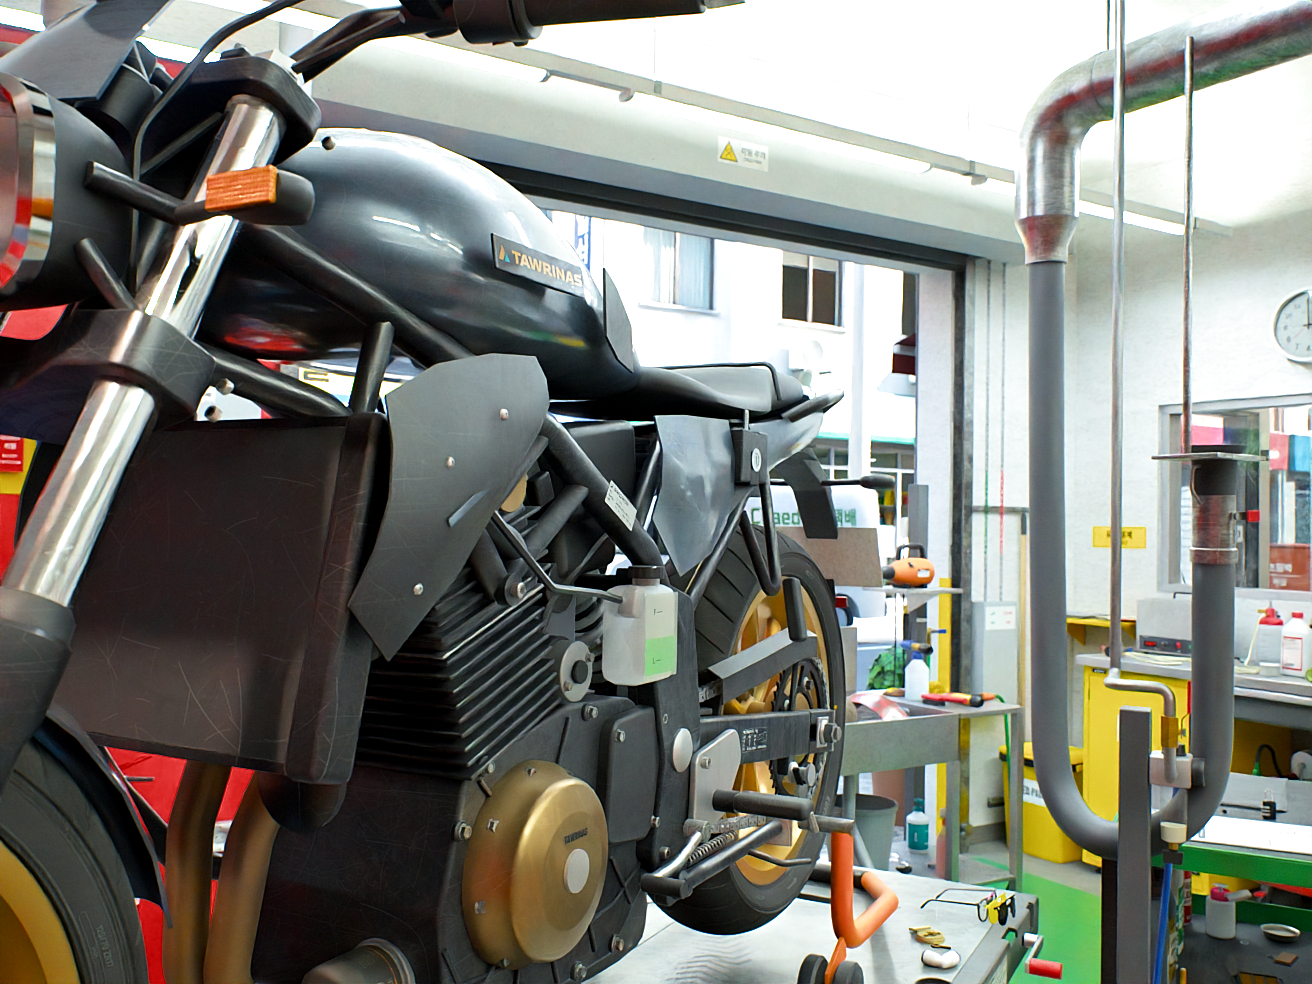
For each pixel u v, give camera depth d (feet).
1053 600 7.417
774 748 5.239
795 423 5.619
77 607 3.075
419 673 3.237
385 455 2.757
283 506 2.830
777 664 5.386
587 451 3.980
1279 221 15.985
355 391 2.941
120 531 3.072
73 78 2.422
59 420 2.610
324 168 2.951
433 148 3.224
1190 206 6.508
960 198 15.584
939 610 17.280
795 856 6.093
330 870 3.409
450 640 3.184
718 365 5.537
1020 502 18.024
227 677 2.775
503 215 3.250
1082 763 16.540
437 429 2.764
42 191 2.231
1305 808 7.980
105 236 2.396
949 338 17.305
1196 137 16.339
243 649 2.774
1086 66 7.201
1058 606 7.417
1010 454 17.922
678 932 6.190
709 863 4.329
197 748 2.763
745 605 5.389
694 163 13.331
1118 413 6.805
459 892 3.276
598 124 12.676
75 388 2.419
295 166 2.940
